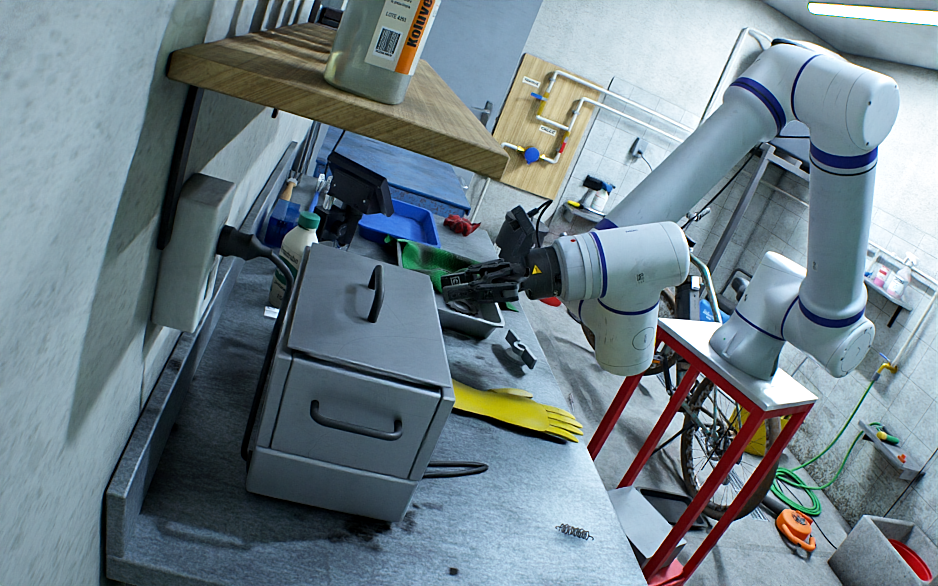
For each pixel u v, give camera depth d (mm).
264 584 528
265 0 560
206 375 758
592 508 820
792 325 1389
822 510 2971
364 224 1363
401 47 373
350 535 624
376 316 633
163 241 446
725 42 3669
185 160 436
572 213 3885
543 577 672
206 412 699
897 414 2834
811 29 3613
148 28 277
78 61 212
